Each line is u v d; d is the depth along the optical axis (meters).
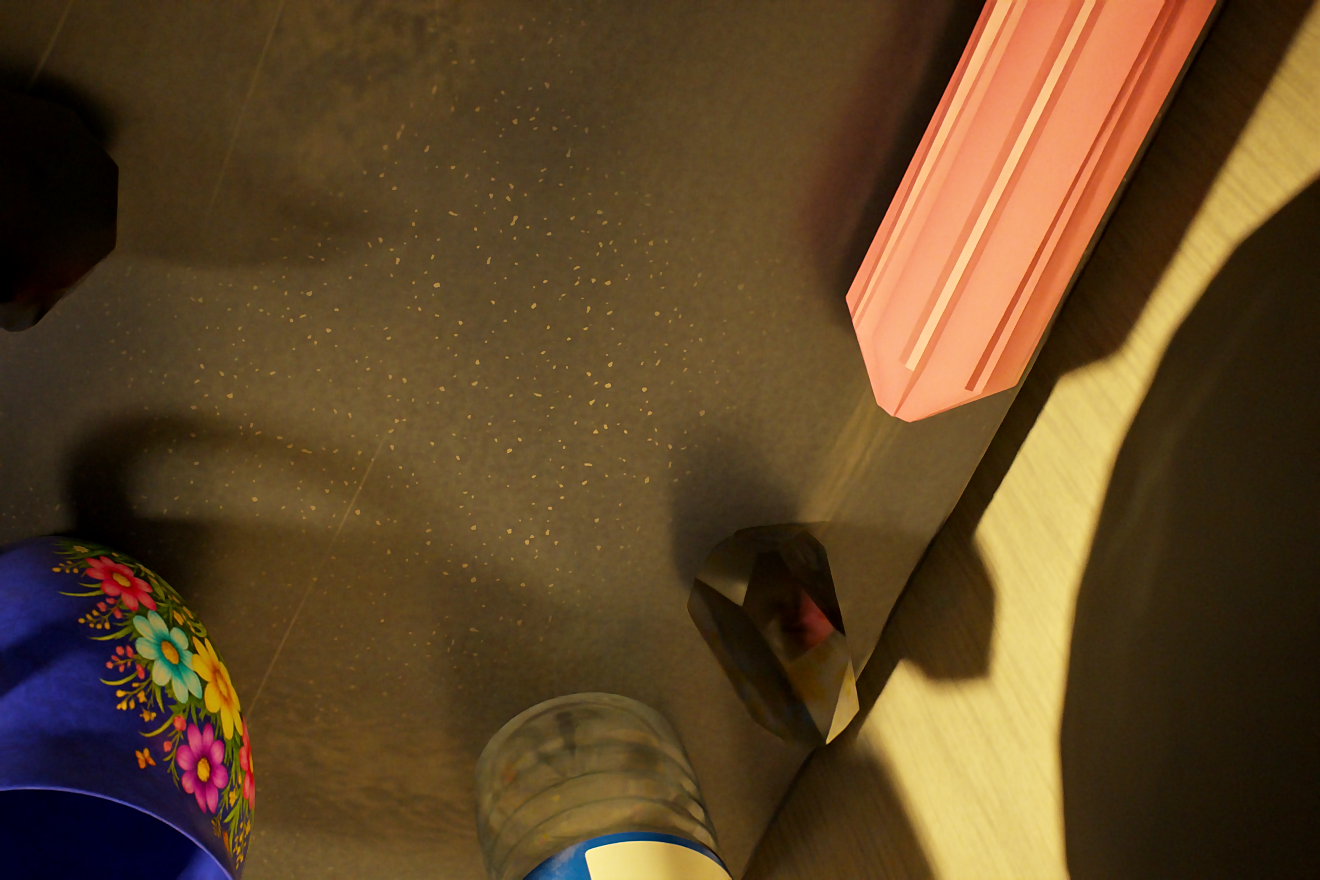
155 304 0.508
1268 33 0.536
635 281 0.532
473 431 0.546
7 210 0.437
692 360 0.548
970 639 0.600
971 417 0.575
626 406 0.551
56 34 0.467
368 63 0.488
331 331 0.522
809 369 0.556
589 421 0.551
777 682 0.538
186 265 0.505
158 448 0.529
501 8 0.487
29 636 0.465
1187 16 0.472
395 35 0.485
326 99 0.490
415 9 0.483
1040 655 0.566
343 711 0.584
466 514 0.558
